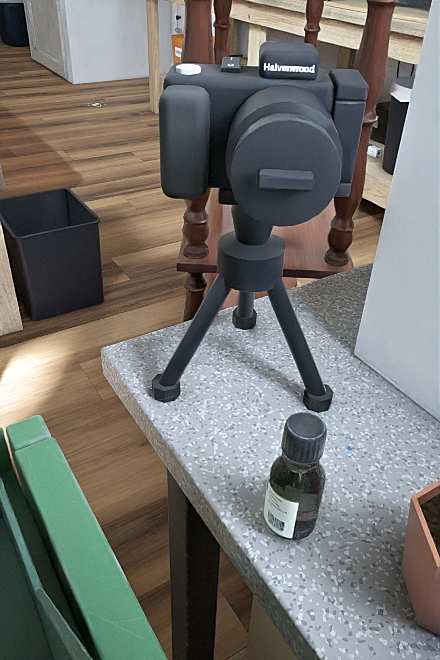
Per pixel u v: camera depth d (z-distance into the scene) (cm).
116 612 24.8
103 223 238.7
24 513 33.0
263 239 38.2
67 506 29.2
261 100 29.6
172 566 59.8
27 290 172.2
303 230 99.6
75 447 137.5
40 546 31.3
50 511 28.9
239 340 49.6
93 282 182.5
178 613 63.3
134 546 116.4
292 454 29.8
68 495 29.7
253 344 49.2
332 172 28.1
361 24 203.4
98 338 173.4
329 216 104.8
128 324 179.9
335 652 28.6
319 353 48.5
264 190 28.8
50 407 148.4
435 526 28.4
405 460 39.0
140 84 440.4
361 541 33.8
